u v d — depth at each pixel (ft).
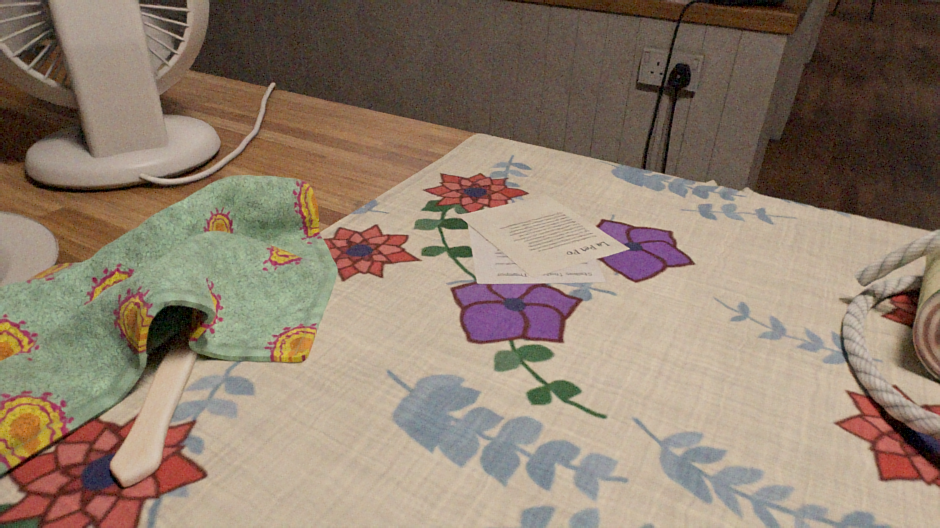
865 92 13.997
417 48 6.312
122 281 1.117
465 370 1.198
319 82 7.125
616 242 1.634
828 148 10.905
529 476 0.991
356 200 1.809
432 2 6.011
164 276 1.096
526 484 0.977
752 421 1.106
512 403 1.127
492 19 5.793
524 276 1.482
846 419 1.117
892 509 0.957
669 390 1.168
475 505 0.942
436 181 1.928
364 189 1.873
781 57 4.800
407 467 0.998
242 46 7.458
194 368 1.179
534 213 1.756
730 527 0.922
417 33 6.237
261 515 0.916
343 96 7.045
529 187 1.911
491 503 0.946
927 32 20.265
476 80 6.148
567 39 5.536
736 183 5.371
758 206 1.828
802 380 1.202
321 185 1.888
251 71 7.565
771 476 1.004
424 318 1.334
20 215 1.544
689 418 1.108
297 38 7.001
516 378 1.183
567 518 0.927
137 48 1.714
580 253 1.577
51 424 1.014
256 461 0.999
